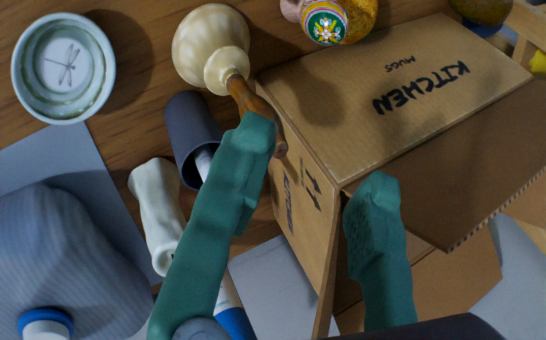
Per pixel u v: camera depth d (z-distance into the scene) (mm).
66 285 305
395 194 155
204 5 311
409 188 239
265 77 377
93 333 362
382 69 371
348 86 355
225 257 112
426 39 409
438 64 372
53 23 241
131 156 369
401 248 147
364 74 367
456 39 408
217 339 90
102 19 274
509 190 189
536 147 219
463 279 479
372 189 158
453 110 320
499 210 181
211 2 315
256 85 388
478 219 178
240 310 394
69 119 287
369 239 144
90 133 329
